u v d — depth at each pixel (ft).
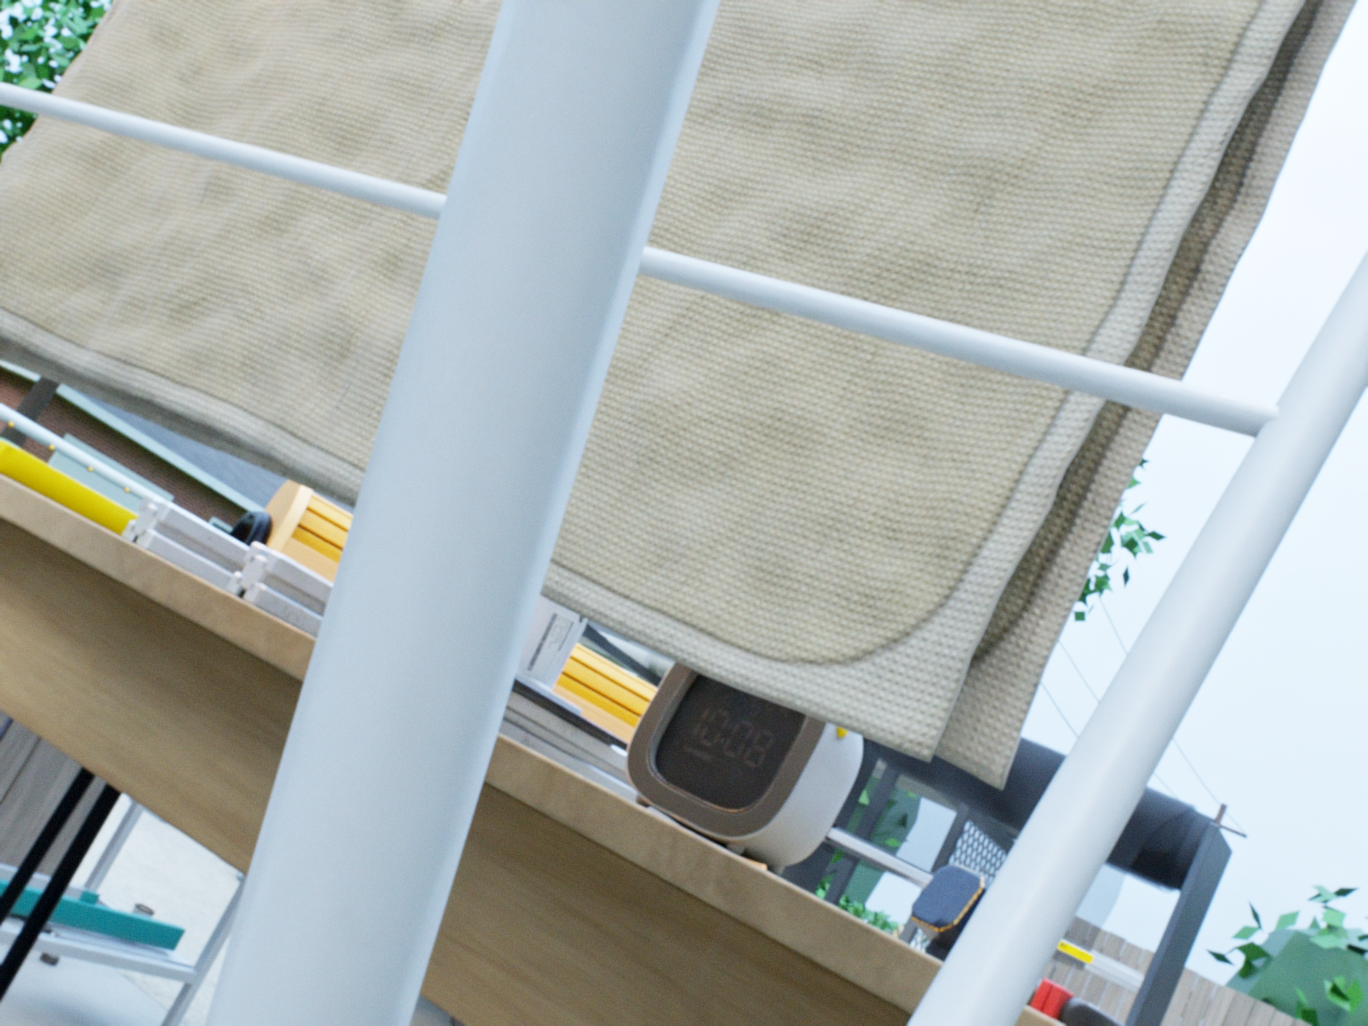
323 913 0.332
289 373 1.638
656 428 1.381
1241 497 0.896
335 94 1.801
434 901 0.348
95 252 1.906
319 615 2.662
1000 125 1.362
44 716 2.547
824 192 1.413
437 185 1.662
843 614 1.228
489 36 1.721
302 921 0.333
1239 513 0.886
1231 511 0.891
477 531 0.326
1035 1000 2.873
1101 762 0.801
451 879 0.356
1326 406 0.930
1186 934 6.067
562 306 0.325
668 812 2.062
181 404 1.695
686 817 2.045
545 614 3.097
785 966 1.828
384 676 0.328
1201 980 37.551
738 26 1.560
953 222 1.353
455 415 0.324
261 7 1.950
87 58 2.019
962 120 1.387
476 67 1.717
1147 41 1.335
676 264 1.192
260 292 1.719
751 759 2.067
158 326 1.770
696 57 0.338
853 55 1.467
